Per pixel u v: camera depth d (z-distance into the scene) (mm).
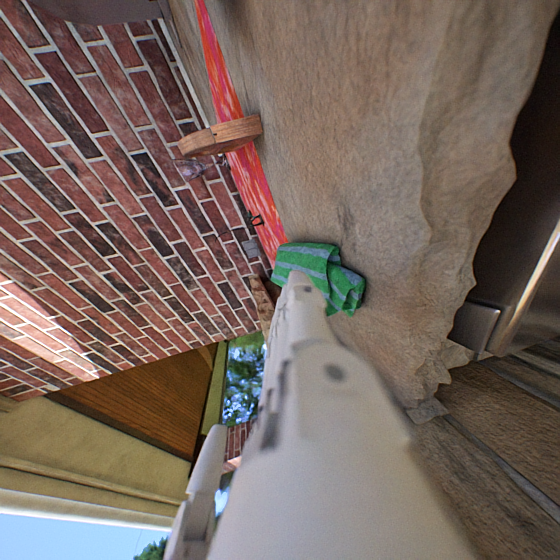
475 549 127
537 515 134
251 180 400
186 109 598
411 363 155
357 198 121
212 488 74
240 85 215
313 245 199
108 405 1416
